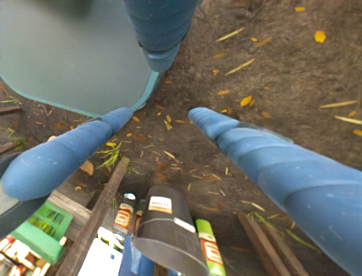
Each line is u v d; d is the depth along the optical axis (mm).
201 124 58
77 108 271
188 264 466
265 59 313
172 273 826
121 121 68
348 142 332
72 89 252
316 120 333
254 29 296
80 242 306
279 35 288
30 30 222
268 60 312
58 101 281
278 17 276
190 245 408
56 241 319
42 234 324
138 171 671
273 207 495
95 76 221
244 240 638
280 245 465
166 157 563
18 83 299
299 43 283
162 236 423
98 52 199
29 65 261
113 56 194
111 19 172
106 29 180
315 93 311
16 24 227
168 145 530
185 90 409
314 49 280
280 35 287
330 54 275
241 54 324
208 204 608
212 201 590
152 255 507
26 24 220
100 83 224
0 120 937
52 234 345
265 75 327
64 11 188
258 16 285
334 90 298
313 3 253
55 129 752
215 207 601
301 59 293
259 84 339
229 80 357
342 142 336
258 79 335
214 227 670
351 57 268
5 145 979
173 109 451
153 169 626
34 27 217
